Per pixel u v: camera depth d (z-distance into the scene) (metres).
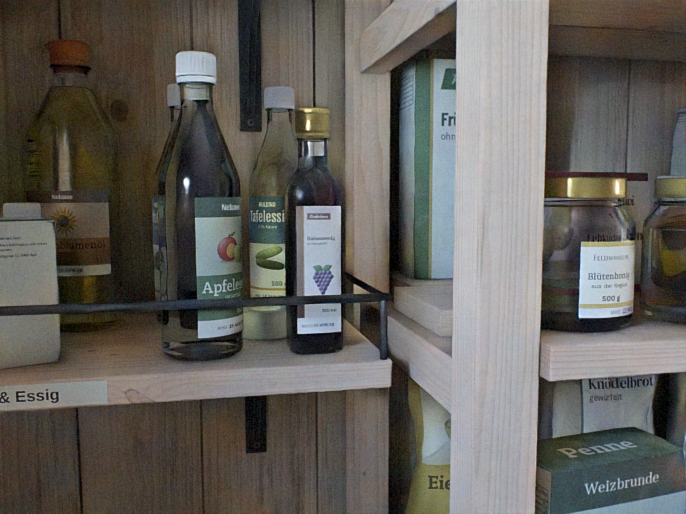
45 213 0.598
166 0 0.699
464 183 0.405
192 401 0.747
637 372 0.406
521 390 0.401
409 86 0.690
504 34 0.376
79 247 0.604
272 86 0.732
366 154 0.706
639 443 0.476
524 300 0.395
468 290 0.403
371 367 0.514
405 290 0.618
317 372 0.505
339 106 0.749
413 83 0.677
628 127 0.831
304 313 0.527
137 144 0.707
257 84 0.722
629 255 0.429
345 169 0.743
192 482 0.757
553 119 0.806
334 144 0.752
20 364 0.497
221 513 0.767
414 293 0.600
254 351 0.548
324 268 0.527
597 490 0.439
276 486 0.778
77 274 0.606
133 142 0.706
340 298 0.505
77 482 0.729
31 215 0.506
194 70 0.505
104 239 0.614
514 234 0.390
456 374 0.425
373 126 0.705
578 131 0.815
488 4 0.372
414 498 0.740
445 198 0.690
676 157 0.798
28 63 0.677
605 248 0.419
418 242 0.690
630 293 0.434
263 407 0.759
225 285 0.514
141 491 0.745
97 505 0.736
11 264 0.487
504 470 0.404
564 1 0.569
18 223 0.488
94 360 0.519
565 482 0.431
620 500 0.446
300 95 0.739
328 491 0.793
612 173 0.578
